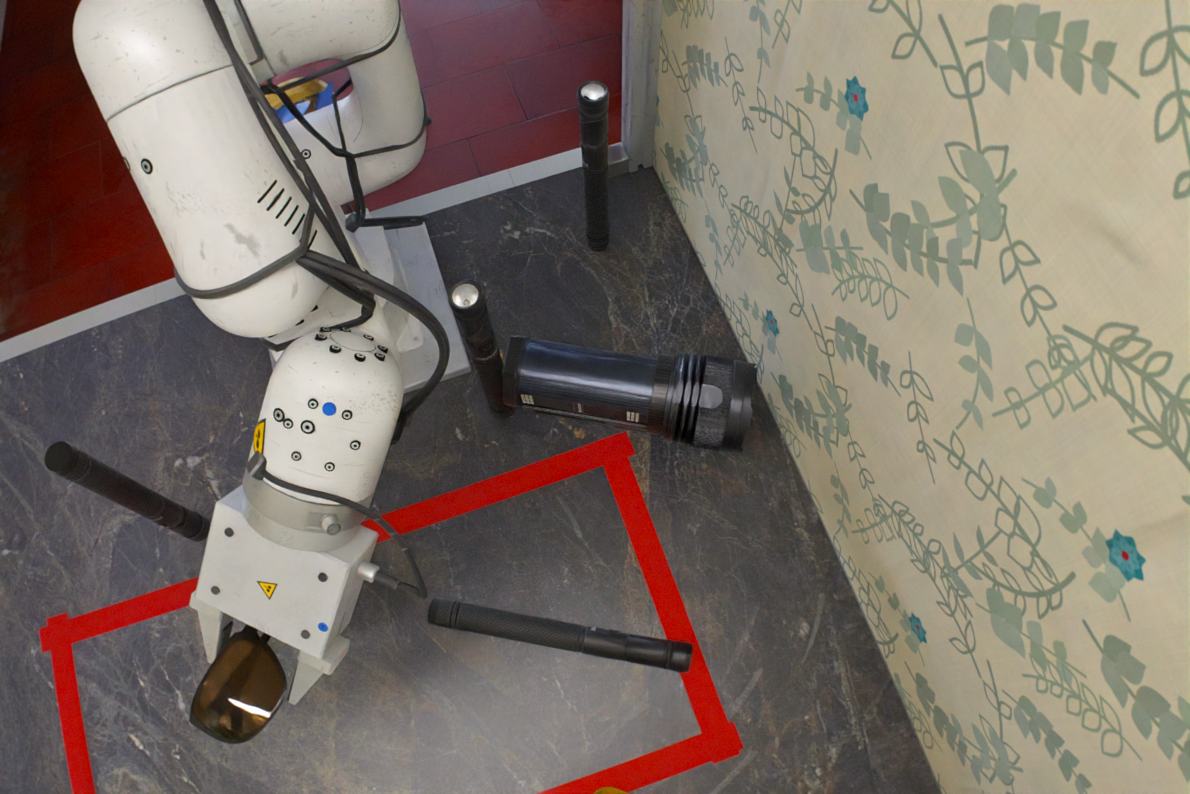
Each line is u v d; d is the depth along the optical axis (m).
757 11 0.552
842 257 0.560
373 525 0.799
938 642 0.601
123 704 0.733
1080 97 0.298
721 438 0.712
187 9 0.352
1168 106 0.257
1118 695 0.389
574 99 1.909
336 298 0.488
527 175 0.962
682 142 0.819
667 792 0.695
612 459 0.818
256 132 0.385
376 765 0.710
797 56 0.520
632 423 0.757
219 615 0.502
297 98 1.930
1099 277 0.323
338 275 0.401
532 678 0.738
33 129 1.962
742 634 0.747
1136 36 0.259
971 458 0.476
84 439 0.844
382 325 0.504
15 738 0.718
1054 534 0.413
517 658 0.745
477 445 0.828
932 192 0.427
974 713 0.572
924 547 0.578
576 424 0.834
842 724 0.712
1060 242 0.341
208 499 0.814
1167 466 0.315
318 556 0.467
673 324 0.875
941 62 0.378
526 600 0.766
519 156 1.846
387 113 0.570
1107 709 0.402
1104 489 0.361
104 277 1.762
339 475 0.442
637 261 0.907
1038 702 0.475
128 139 0.365
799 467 0.800
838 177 0.526
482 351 0.685
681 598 0.762
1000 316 0.404
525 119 1.889
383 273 0.807
